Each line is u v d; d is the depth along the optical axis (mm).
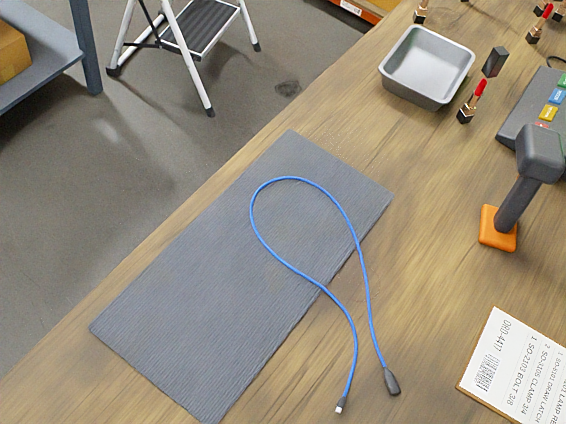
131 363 685
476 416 701
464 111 969
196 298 743
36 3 2403
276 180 862
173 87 2207
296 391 694
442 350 746
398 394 706
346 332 745
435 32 1124
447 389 717
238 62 2327
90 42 1933
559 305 805
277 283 769
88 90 2142
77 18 1828
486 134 980
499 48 855
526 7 1225
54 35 1987
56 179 1908
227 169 869
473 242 849
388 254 819
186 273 761
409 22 1131
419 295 788
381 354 734
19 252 1742
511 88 1058
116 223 1842
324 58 2404
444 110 999
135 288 740
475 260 831
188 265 768
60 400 653
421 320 767
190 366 692
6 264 1714
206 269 768
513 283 817
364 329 751
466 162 937
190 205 826
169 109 2141
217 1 2176
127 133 2054
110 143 2020
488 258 836
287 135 916
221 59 2326
